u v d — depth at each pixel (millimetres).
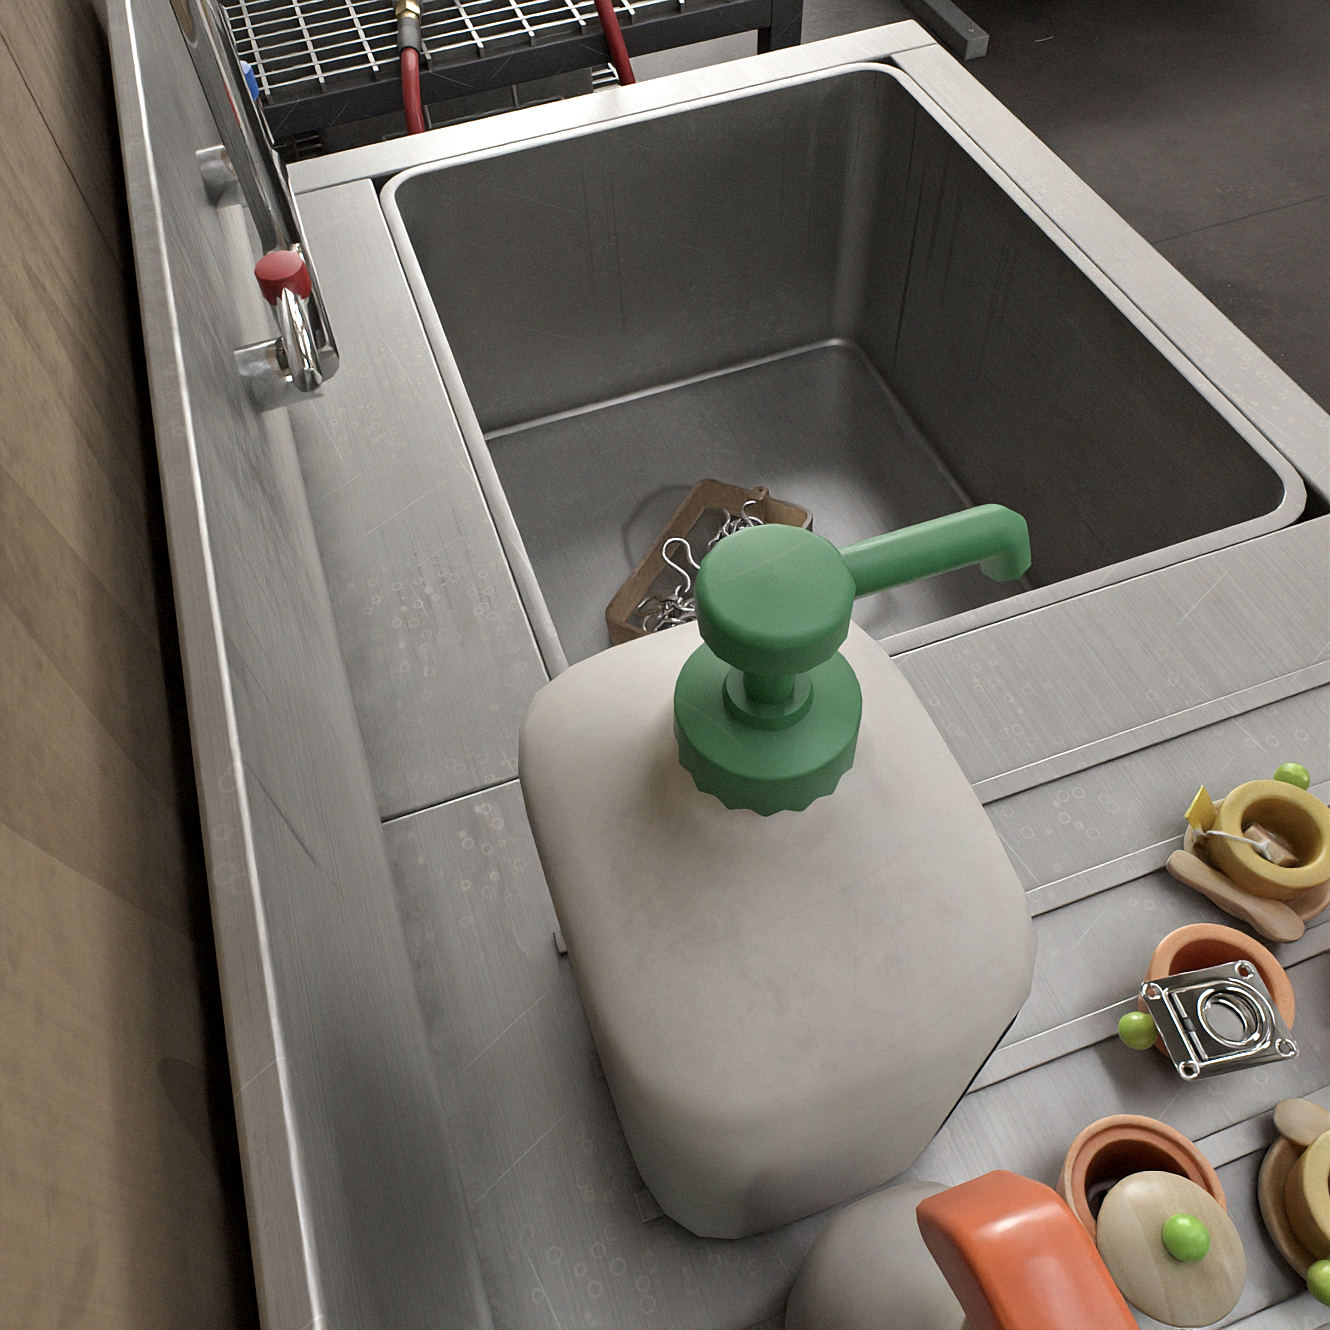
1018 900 310
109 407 458
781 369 1177
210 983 359
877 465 1089
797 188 1038
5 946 234
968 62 2711
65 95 563
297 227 628
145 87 531
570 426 1143
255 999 264
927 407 1080
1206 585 621
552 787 333
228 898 279
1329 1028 480
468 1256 417
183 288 456
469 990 509
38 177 458
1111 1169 437
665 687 331
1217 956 472
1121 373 782
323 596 613
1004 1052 479
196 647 326
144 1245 255
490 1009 503
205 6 510
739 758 269
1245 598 615
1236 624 605
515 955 518
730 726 273
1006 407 941
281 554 500
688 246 1047
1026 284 860
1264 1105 463
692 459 1107
